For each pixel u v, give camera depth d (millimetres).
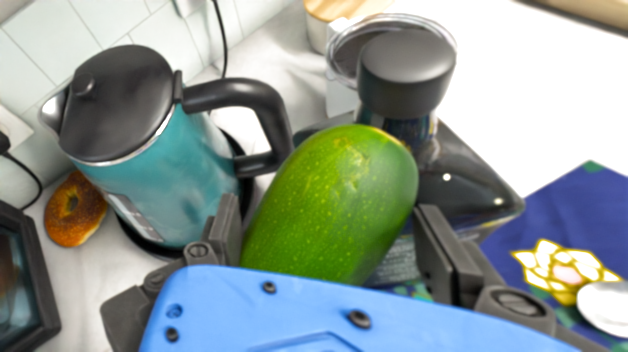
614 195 292
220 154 341
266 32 528
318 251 147
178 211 325
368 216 142
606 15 350
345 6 409
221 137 362
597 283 265
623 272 271
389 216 141
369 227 142
